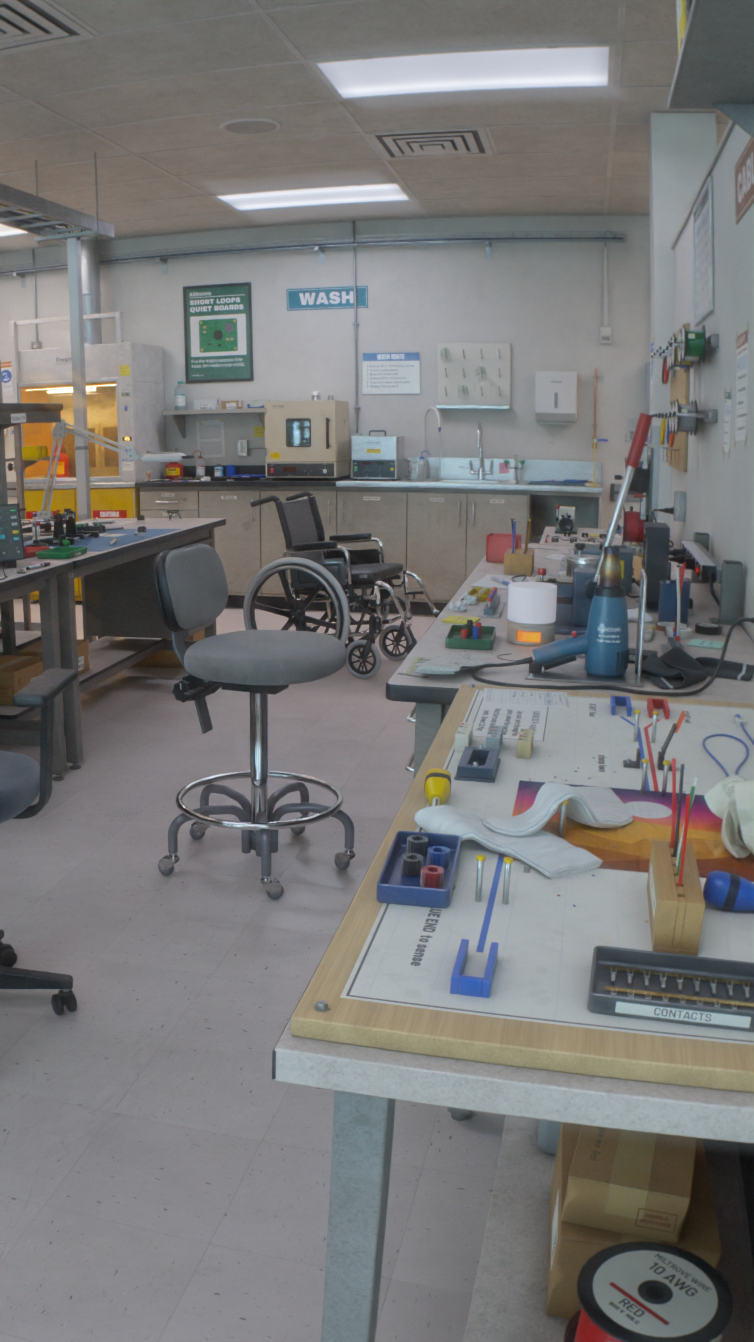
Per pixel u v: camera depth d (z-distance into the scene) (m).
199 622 3.244
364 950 0.955
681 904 0.897
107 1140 2.062
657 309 4.602
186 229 7.754
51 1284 1.685
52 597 4.017
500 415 7.468
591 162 5.389
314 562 5.635
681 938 0.905
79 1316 1.615
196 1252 1.751
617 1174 1.249
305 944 2.835
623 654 1.995
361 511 7.396
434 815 1.200
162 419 8.302
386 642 6.617
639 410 7.106
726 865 1.087
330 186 6.277
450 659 2.099
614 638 1.980
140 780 4.194
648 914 0.991
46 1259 1.743
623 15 3.233
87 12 3.380
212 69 4.054
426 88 4.250
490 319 7.300
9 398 8.773
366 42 3.706
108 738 4.767
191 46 3.770
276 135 5.109
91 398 8.472
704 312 3.298
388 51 3.799
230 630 7.128
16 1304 1.641
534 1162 1.590
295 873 3.286
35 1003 2.585
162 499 7.883
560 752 1.494
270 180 6.144
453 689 1.979
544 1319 1.277
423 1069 0.803
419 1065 0.808
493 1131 2.024
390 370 7.649
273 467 7.622
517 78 4.036
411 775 4.142
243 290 7.859
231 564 7.834
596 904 1.019
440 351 7.473
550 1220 1.437
